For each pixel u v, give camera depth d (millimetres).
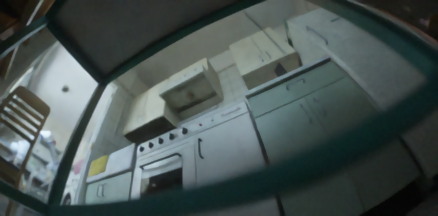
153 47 692
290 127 749
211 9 644
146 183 1074
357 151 144
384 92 564
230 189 185
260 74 1556
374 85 611
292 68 1539
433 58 130
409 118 125
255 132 832
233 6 610
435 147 311
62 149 2888
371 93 608
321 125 677
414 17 1174
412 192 343
